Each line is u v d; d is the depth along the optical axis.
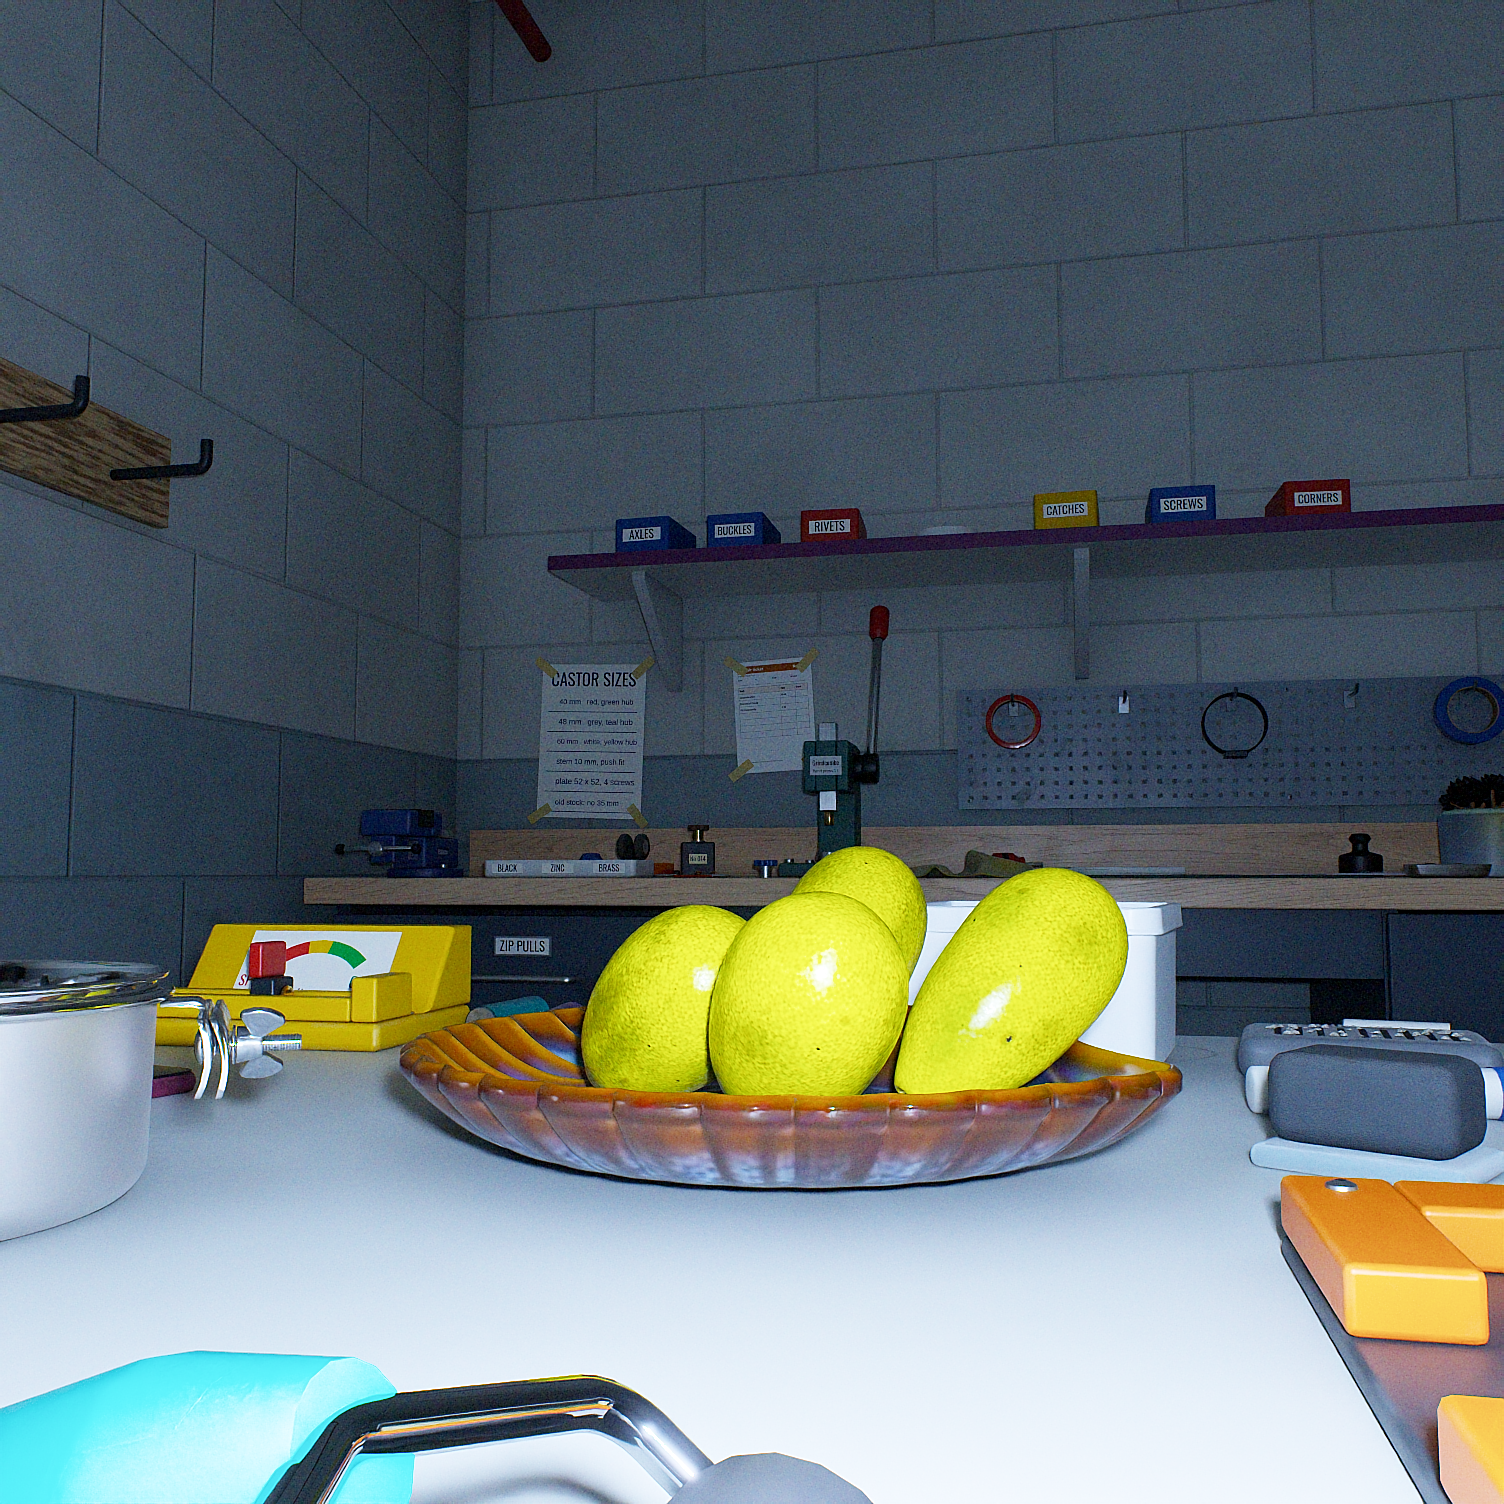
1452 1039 0.562
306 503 2.186
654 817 2.610
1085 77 2.542
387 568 2.445
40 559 1.611
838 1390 0.233
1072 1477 0.199
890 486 2.561
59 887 1.631
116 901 1.729
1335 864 2.313
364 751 2.352
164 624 1.833
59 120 1.657
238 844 1.987
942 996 0.426
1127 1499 0.192
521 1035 0.511
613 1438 0.145
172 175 1.868
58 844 1.631
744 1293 0.287
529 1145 0.366
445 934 0.753
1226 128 2.477
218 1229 0.338
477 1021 0.499
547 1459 0.206
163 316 1.843
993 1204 0.363
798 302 2.631
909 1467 0.203
